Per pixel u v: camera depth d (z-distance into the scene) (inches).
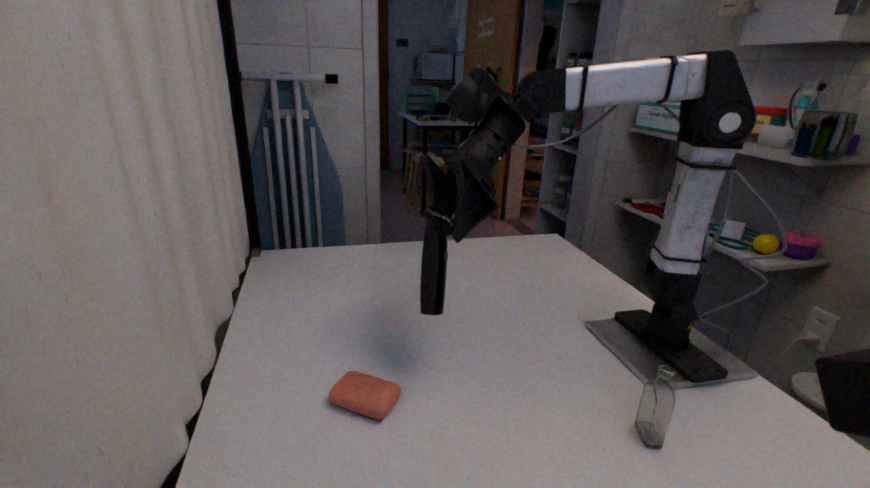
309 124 59.35
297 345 30.14
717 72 22.87
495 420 24.26
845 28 46.49
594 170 74.41
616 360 29.67
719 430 24.16
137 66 19.88
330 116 61.17
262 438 22.65
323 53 58.10
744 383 27.92
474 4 150.75
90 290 14.99
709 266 70.68
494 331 32.47
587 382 27.48
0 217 10.52
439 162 142.00
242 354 29.05
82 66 14.65
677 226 26.82
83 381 13.36
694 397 26.54
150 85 20.81
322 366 28.13
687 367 27.78
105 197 15.86
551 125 92.20
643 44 68.70
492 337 31.73
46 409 11.93
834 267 53.92
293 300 35.82
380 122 202.06
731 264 66.96
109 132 15.96
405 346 30.39
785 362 60.32
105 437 14.40
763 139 55.89
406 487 20.26
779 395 26.99
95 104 15.24
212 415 24.02
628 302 37.22
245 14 54.43
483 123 26.48
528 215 150.76
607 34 68.51
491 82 25.50
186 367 23.00
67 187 14.07
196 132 27.79
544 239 50.50
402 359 29.03
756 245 54.75
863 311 51.45
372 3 57.07
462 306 35.73
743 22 62.83
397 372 27.79
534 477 20.97
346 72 59.62
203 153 28.70
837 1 46.81
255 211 42.77
